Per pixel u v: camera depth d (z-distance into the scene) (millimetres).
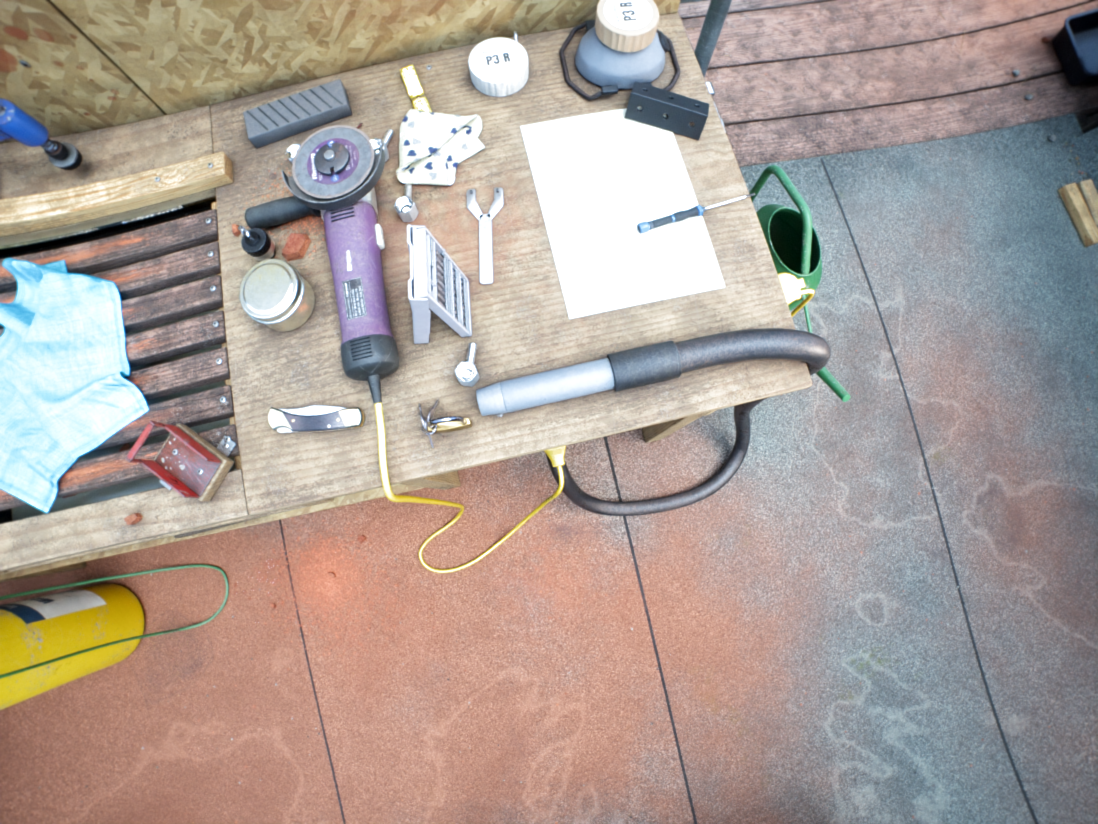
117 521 626
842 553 1426
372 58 729
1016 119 1670
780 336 630
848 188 1607
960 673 1377
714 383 670
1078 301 1568
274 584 1383
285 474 641
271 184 704
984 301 1559
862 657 1380
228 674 1339
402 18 677
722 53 1680
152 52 631
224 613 1366
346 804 1291
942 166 1634
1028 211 1616
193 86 691
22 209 666
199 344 672
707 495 1412
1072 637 1396
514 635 1378
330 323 673
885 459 1472
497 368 668
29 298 669
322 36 671
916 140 1646
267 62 687
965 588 1413
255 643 1356
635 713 1351
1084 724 1359
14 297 671
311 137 629
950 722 1354
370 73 736
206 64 664
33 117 682
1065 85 1696
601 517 1432
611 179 712
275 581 1385
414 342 660
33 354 627
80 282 644
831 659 1379
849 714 1354
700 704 1354
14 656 1010
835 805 1314
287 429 640
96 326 663
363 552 1402
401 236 694
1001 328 1545
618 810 1306
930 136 1651
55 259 681
